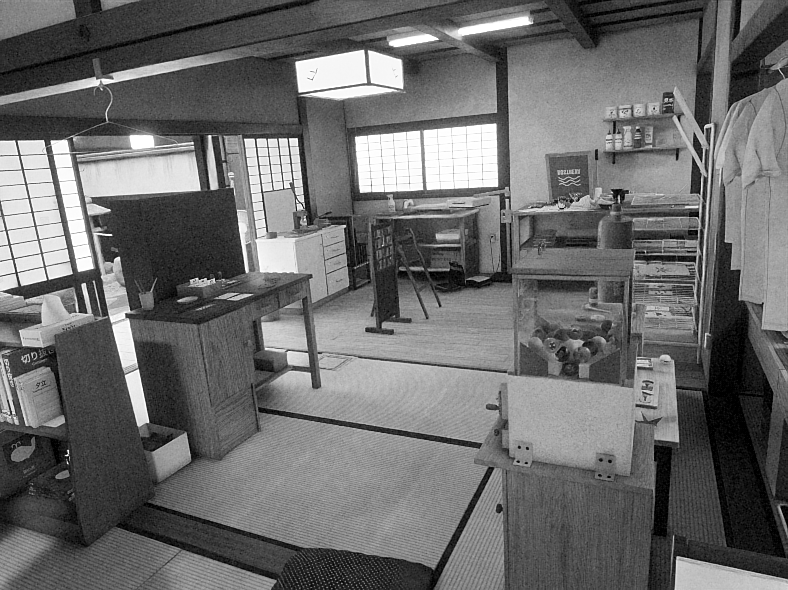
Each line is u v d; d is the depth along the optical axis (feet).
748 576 2.351
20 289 11.104
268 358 11.411
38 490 7.751
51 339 6.772
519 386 5.224
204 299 9.578
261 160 17.860
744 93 8.567
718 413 9.249
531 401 5.209
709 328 9.809
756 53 7.593
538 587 5.584
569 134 18.705
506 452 5.552
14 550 7.135
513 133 19.489
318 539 6.938
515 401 5.281
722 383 9.763
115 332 16.975
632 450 5.409
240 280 10.716
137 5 5.096
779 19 5.335
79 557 6.918
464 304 17.138
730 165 5.944
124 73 5.613
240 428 9.466
